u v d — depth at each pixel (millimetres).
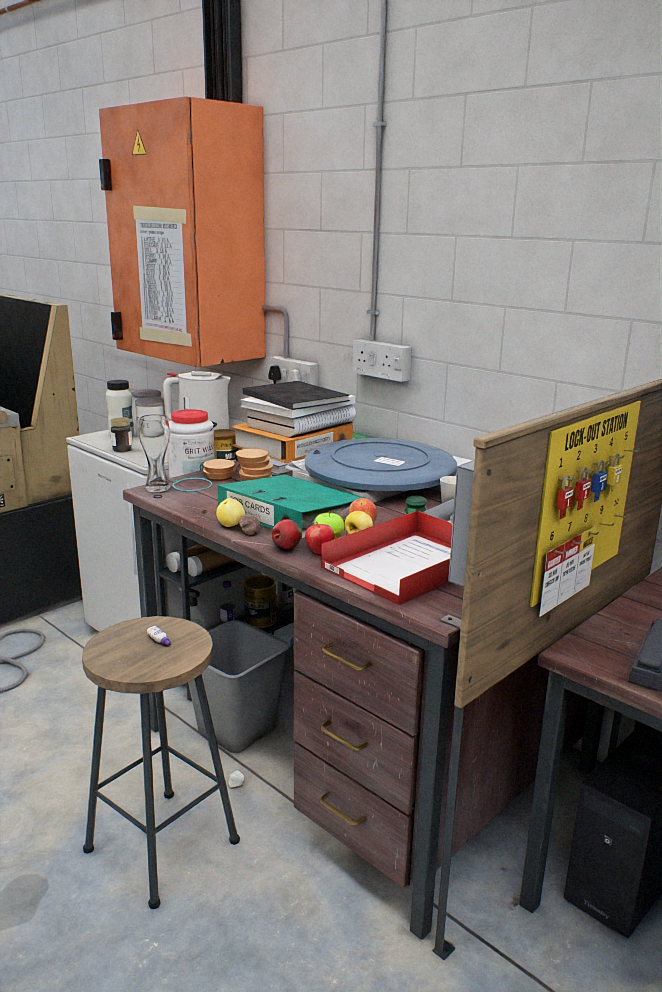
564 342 2292
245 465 2410
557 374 2332
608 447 1811
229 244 2959
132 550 2747
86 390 4343
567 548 1758
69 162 3925
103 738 2619
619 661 1733
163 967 1830
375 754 1844
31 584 3345
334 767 1975
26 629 3262
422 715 1731
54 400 3295
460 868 2122
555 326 2300
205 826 2252
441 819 1910
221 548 2117
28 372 3606
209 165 2811
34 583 3354
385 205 2627
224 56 2931
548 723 1810
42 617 3388
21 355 3616
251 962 1846
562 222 2212
